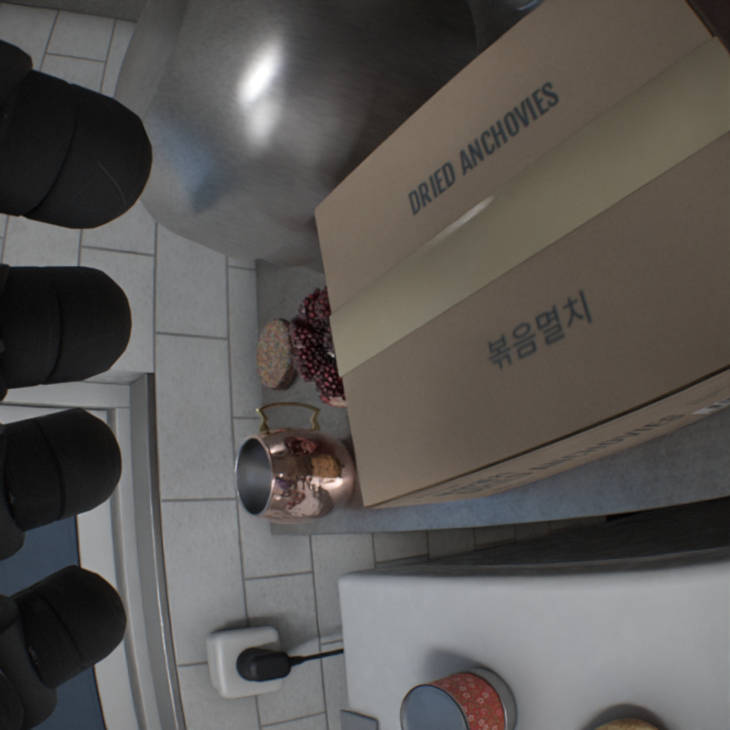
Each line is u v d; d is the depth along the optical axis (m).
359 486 0.634
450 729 0.424
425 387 0.388
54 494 0.123
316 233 0.585
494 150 0.350
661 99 0.255
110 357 0.120
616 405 0.279
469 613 0.499
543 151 0.320
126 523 0.742
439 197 0.387
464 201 0.369
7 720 0.093
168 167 0.523
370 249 0.442
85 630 0.122
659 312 0.261
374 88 0.479
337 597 0.811
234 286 0.829
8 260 0.655
